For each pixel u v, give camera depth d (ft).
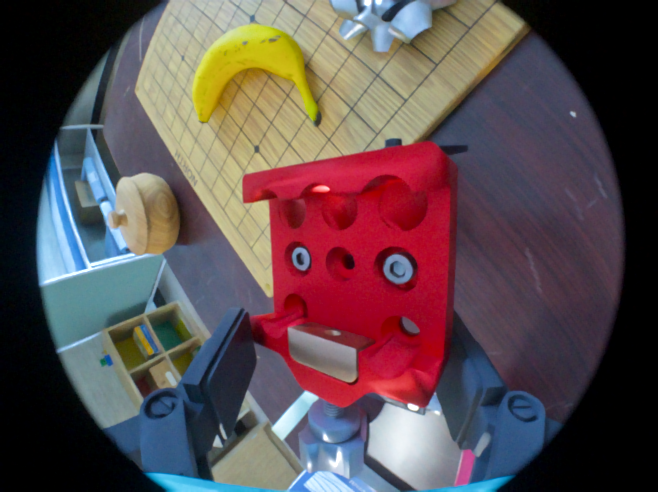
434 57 0.535
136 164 1.504
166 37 1.021
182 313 6.454
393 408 0.874
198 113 0.897
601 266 0.489
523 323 0.607
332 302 0.318
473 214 0.621
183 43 0.964
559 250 0.536
